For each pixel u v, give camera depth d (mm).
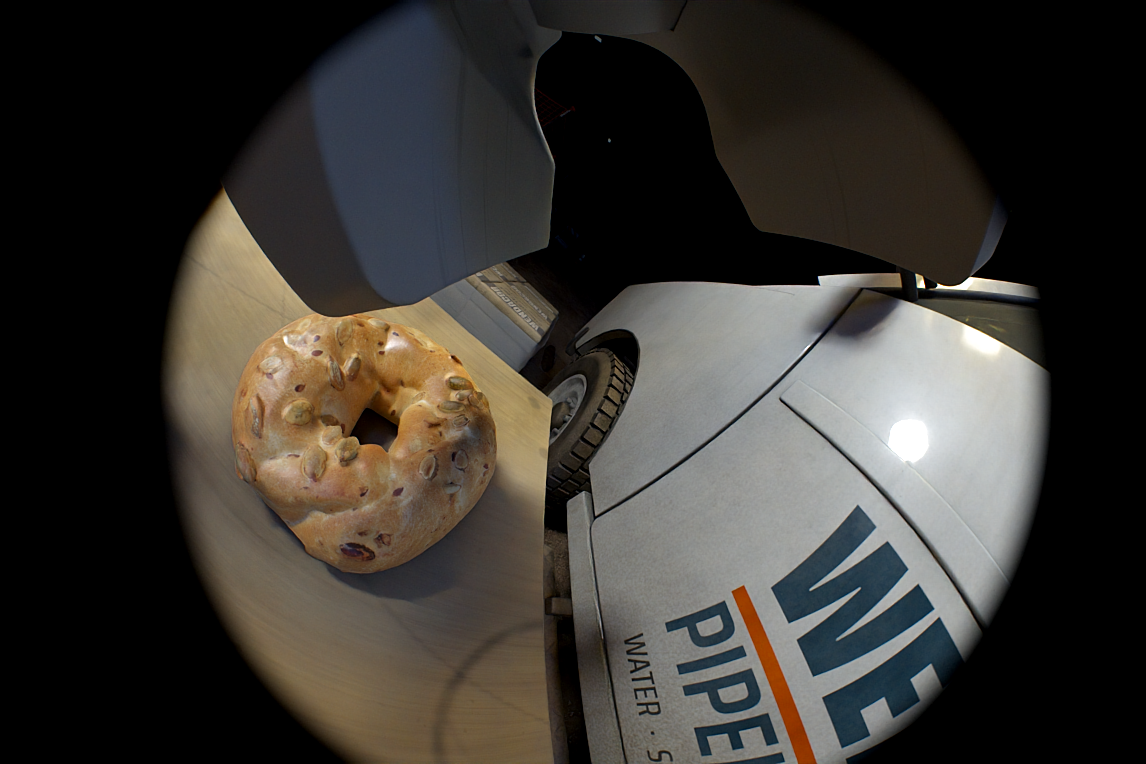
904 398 138
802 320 342
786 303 396
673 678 145
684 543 278
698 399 444
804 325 333
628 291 1414
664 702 122
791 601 136
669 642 186
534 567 77
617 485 457
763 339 399
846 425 194
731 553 224
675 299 822
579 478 720
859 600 83
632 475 446
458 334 144
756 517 231
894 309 178
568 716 314
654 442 461
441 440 59
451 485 51
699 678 130
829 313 295
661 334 727
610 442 567
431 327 121
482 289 855
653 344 724
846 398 212
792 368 323
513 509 92
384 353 56
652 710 119
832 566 128
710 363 480
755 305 472
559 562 905
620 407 773
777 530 201
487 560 64
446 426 64
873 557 97
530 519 95
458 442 61
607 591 298
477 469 63
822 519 167
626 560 320
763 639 126
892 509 106
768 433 288
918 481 90
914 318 143
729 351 456
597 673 200
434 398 67
